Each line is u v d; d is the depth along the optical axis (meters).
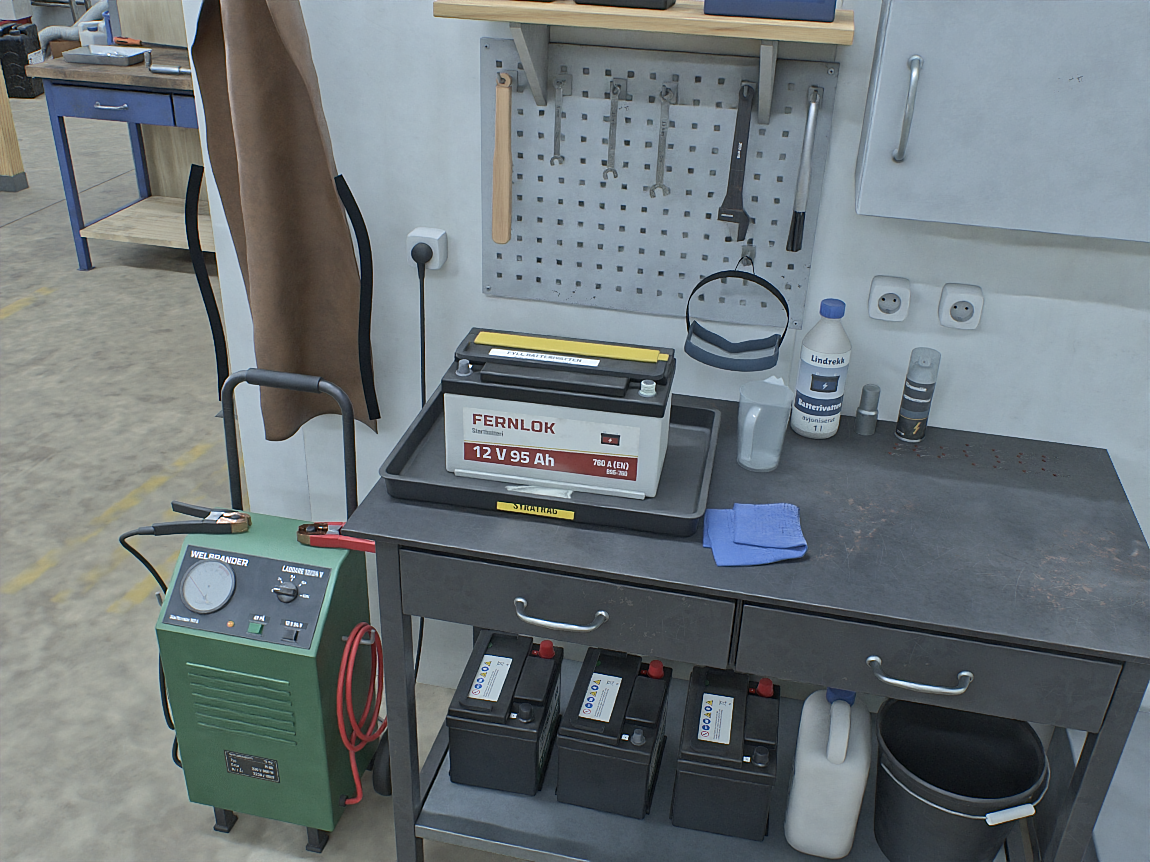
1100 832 1.843
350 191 1.873
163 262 5.021
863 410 1.915
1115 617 1.486
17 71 7.827
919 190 1.563
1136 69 1.430
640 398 1.635
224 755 2.039
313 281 2.079
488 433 1.706
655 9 1.605
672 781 2.078
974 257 1.825
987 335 1.882
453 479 1.739
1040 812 2.171
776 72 1.741
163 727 2.417
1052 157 1.503
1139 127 1.462
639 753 1.910
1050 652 1.489
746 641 1.589
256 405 2.298
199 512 2.025
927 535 1.651
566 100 1.837
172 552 3.005
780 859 1.926
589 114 1.839
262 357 2.045
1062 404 1.910
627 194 1.890
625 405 1.635
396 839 1.994
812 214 1.835
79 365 4.029
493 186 1.871
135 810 2.210
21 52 7.765
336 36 1.889
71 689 2.514
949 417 1.968
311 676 1.889
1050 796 2.119
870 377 1.966
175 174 5.254
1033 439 1.938
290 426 2.137
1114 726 1.534
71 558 2.964
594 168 1.881
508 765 2.003
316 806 2.050
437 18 1.836
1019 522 1.692
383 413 2.237
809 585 1.528
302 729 1.958
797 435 1.921
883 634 1.530
